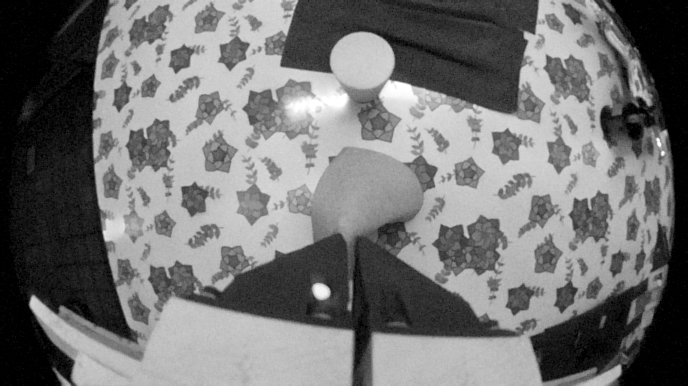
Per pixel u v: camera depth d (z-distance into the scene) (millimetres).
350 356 60
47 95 1124
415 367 59
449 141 389
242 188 413
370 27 370
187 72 409
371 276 95
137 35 411
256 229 416
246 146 409
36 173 1323
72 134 1268
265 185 411
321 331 64
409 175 337
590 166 373
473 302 400
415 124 391
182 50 407
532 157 381
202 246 424
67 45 816
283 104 402
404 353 62
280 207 411
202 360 53
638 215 366
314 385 53
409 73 385
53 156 1293
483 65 364
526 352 63
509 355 62
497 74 367
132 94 418
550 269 388
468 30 350
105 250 1288
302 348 60
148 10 407
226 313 63
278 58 398
